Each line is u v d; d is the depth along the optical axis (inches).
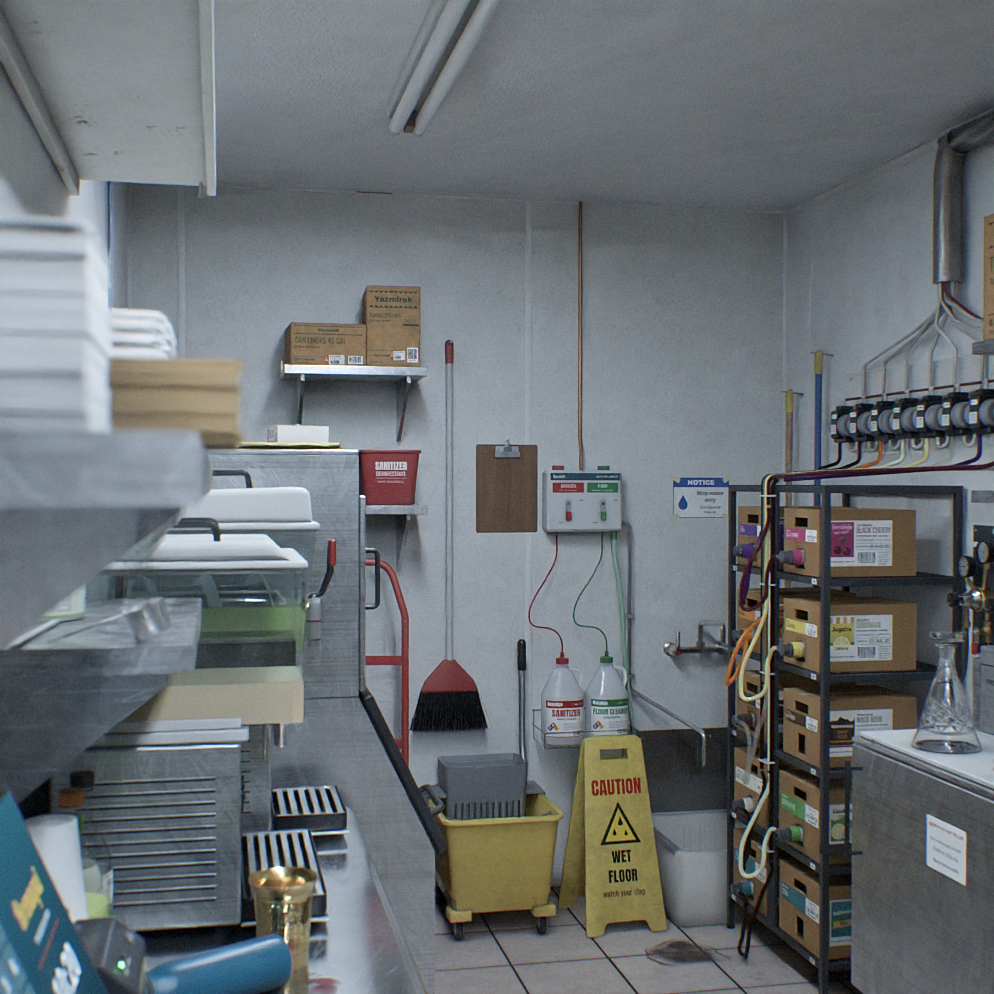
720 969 155.75
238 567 81.07
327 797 107.42
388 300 170.49
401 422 177.52
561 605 186.72
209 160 96.84
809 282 185.48
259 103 138.30
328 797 111.50
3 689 56.48
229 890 80.71
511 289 184.54
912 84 131.29
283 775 114.86
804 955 147.77
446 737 183.53
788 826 150.04
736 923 171.50
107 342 24.73
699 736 191.21
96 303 22.50
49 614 64.80
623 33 116.49
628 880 168.90
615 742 172.49
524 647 181.60
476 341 183.61
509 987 149.97
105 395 24.48
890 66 125.61
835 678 143.32
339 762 115.86
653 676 189.73
